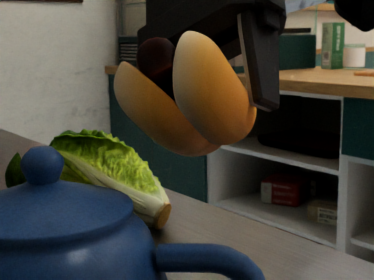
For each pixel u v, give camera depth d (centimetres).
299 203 233.9
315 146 218.6
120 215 24.4
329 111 255.8
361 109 172.5
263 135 237.1
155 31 39.5
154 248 26.2
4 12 257.9
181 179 253.1
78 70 284.6
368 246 182.4
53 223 22.8
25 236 22.0
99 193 26.0
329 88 178.8
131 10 298.9
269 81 34.3
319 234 202.2
